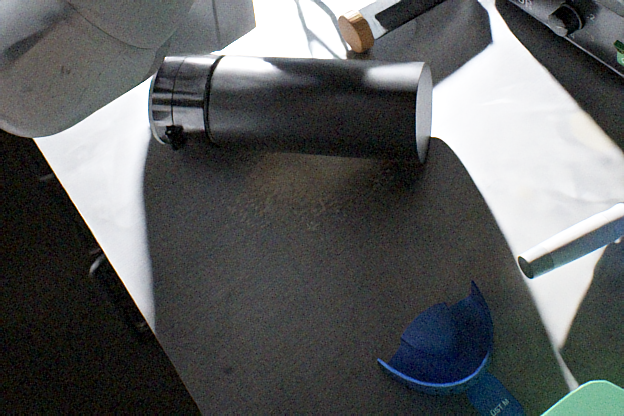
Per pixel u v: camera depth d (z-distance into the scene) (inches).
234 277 22.90
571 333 20.19
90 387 59.60
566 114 24.63
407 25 28.44
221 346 21.59
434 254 22.25
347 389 20.24
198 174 25.62
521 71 26.08
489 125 24.85
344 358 20.76
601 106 24.60
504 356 20.10
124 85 17.34
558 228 22.13
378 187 24.04
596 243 20.92
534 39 26.92
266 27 29.70
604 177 22.94
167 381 58.77
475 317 20.80
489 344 19.67
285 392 20.47
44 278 66.63
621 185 22.68
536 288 21.10
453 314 20.94
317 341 21.19
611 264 21.18
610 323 20.20
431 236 22.63
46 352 62.15
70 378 60.36
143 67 17.92
